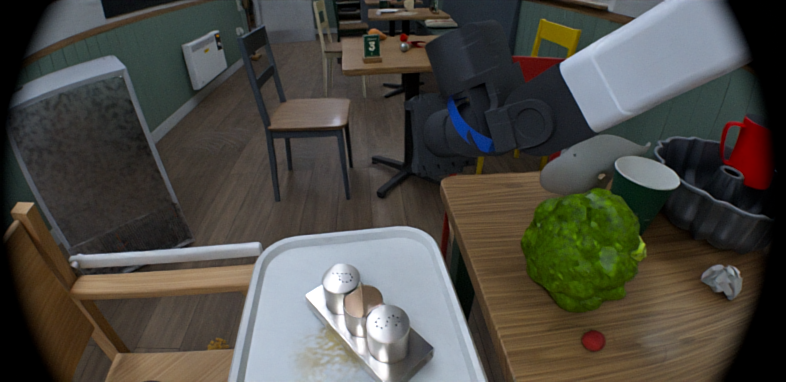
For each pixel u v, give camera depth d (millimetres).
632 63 193
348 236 501
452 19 4346
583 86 216
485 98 298
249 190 1969
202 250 481
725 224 415
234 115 2991
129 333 1165
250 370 341
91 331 474
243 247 487
